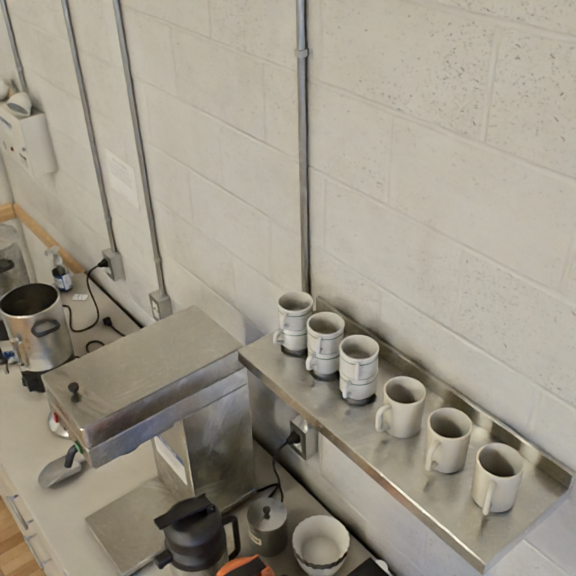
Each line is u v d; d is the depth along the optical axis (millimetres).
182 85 1892
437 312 1423
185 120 1953
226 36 1641
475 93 1144
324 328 1579
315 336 1504
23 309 2563
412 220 1378
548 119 1057
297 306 1646
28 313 2583
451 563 1740
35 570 3006
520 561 1519
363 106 1365
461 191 1248
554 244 1134
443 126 1224
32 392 2592
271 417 2254
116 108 2291
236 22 1589
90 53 2288
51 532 2100
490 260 1256
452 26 1130
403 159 1333
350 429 1437
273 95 1583
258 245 1897
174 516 1667
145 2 1879
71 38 2327
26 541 2478
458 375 1446
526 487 1308
